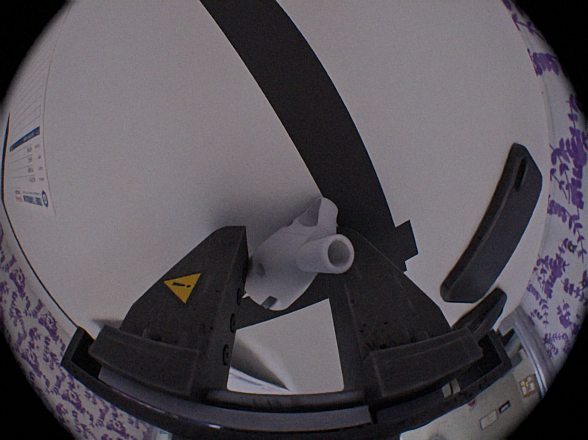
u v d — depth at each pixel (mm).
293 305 157
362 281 73
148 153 105
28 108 62
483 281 140
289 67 87
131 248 136
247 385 212
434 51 76
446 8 57
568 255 74
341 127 101
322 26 76
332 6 70
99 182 111
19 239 149
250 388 230
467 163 105
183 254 137
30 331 150
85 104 84
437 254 137
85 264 150
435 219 124
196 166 110
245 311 161
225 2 67
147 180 113
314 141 104
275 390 243
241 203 120
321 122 100
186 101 94
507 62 63
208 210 122
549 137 79
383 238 130
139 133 99
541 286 138
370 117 98
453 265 143
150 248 135
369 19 72
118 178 111
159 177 112
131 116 94
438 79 84
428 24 68
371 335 52
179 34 75
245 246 107
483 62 71
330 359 202
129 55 75
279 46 82
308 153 107
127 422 273
